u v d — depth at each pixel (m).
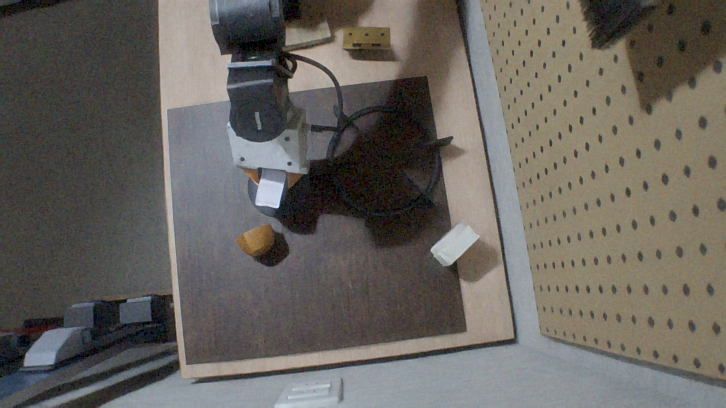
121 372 0.936
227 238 0.745
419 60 0.792
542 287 0.575
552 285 0.544
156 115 1.665
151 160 1.640
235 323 0.725
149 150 1.646
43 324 1.457
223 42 0.505
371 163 0.762
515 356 0.637
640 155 0.346
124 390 0.722
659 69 0.309
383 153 0.764
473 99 0.782
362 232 0.746
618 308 0.402
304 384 0.594
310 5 0.790
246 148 0.617
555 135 0.490
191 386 0.711
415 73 0.788
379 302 0.730
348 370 0.708
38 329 1.424
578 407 0.377
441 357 0.715
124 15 1.726
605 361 0.465
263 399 0.574
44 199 1.620
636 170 0.354
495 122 0.725
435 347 0.723
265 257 0.740
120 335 0.779
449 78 0.787
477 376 0.553
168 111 0.776
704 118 0.273
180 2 0.810
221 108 0.776
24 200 1.620
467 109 0.779
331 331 0.723
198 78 0.788
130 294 1.512
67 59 1.701
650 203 0.341
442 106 0.780
